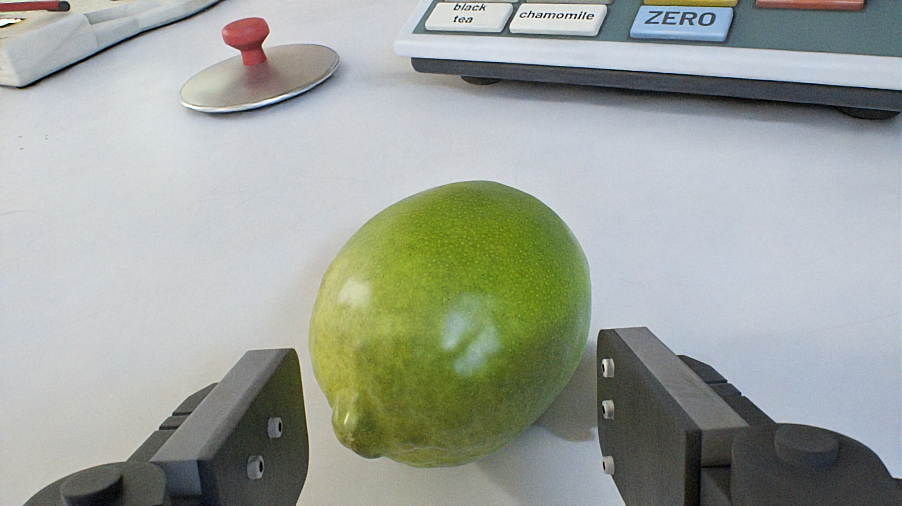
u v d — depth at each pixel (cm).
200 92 33.8
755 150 22.8
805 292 16.8
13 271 23.6
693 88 24.1
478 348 10.8
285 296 19.9
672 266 18.4
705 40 23.2
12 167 31.9
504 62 27.6
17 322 20.9
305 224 23.2
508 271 11.3
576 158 24.2
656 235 19.7
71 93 40.4
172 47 45.4
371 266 11.5
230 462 6.7
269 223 23.6
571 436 14.2
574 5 26.1
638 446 7.8
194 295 20.7
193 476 6.2
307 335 18.3
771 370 14.9
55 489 5.5
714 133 24.2
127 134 33.0
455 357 10.7
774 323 16.1
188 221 24.7
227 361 17.9
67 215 26.6
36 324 20.7
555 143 25.4
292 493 9.0
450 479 13.9
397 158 26.3
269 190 25.7
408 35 29.2
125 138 32.6
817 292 16.7
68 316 20.8
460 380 10.7
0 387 18.4
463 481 13.8
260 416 7.8
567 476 13.5
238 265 21.7
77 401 17.5
